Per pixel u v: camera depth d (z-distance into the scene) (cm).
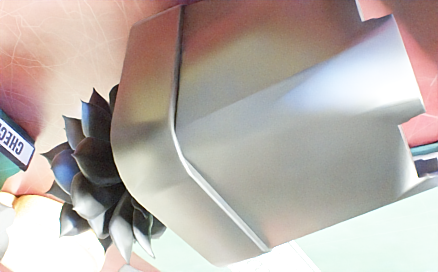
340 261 32.7
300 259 33.0
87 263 37.8
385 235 29.3
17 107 26.5
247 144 14.1
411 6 19.1
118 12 20.7
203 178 15.3
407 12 19.3
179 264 35.8
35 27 21.9
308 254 32.3
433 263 31.6
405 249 30.4
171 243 33.1
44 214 33.1
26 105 26.3
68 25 21.6
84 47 22.5
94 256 36.4
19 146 27.2
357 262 32.6
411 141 25.4
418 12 19.2
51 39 22.3
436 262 31.4
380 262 32.2
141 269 42.5
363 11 19.5
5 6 21.1
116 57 22.8
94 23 21.3
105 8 20.6
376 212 27.4
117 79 24.0
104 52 22.7
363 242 30.3
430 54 20.8
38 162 30.6
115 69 23.5
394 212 27.2
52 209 33.5
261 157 14.6
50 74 24.2
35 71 24.1
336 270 33.9
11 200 33.9
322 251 31.8
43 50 22.9
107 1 20.3
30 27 21.9
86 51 22.7
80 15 21.1
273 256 33.1
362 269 33.3
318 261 33.0
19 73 24.4
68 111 26.3
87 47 22.5
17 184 33.1
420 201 26.0
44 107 26.3
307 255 32.5
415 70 21.6
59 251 36.8
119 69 23.4
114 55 22.7
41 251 37.1
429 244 29.6
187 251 33.9
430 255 30.7
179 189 15.1
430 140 25.2
